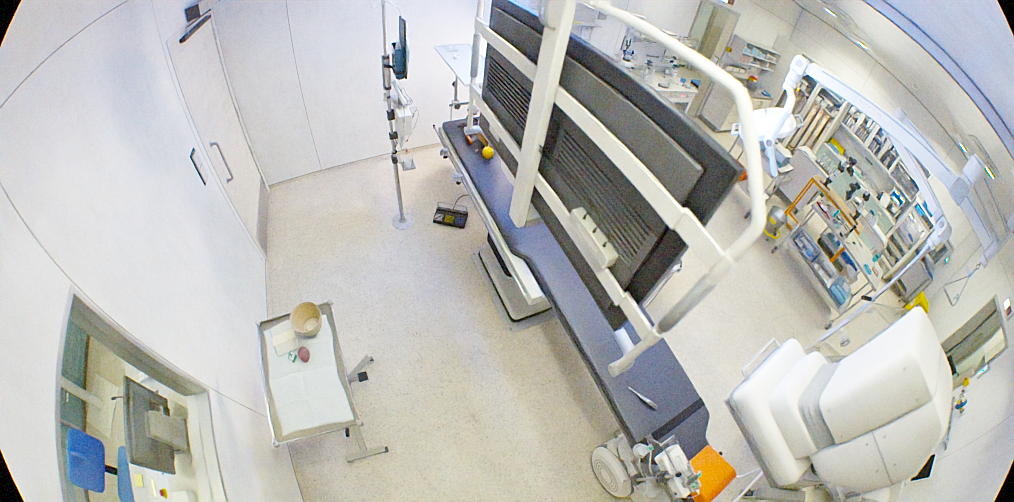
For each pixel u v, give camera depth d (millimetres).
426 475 1900
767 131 1186
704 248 720
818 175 3423
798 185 4062
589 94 957
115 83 633
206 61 1618
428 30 2752
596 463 1862
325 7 2141
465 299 2755
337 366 1398
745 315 2989
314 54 2419
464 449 2048
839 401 565
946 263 2543
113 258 672
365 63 2734
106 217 647
